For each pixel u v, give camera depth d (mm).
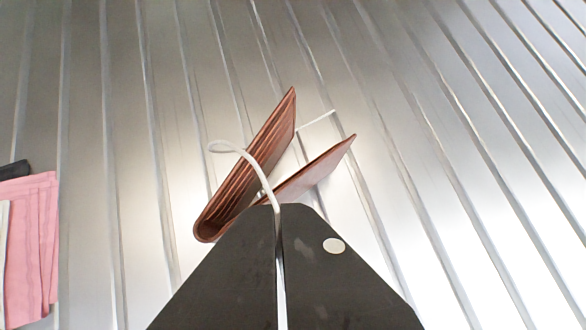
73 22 277
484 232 207
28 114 235
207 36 272
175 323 60
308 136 232
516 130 240
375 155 227
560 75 263
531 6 301
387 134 237
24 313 173
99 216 203
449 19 288
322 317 61
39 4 286
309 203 210
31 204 199
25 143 225
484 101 249
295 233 92
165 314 62
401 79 260
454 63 265
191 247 196
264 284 70
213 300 66
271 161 191
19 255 185
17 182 204
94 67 256
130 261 192
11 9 283
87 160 220
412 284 190
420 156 227
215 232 159
